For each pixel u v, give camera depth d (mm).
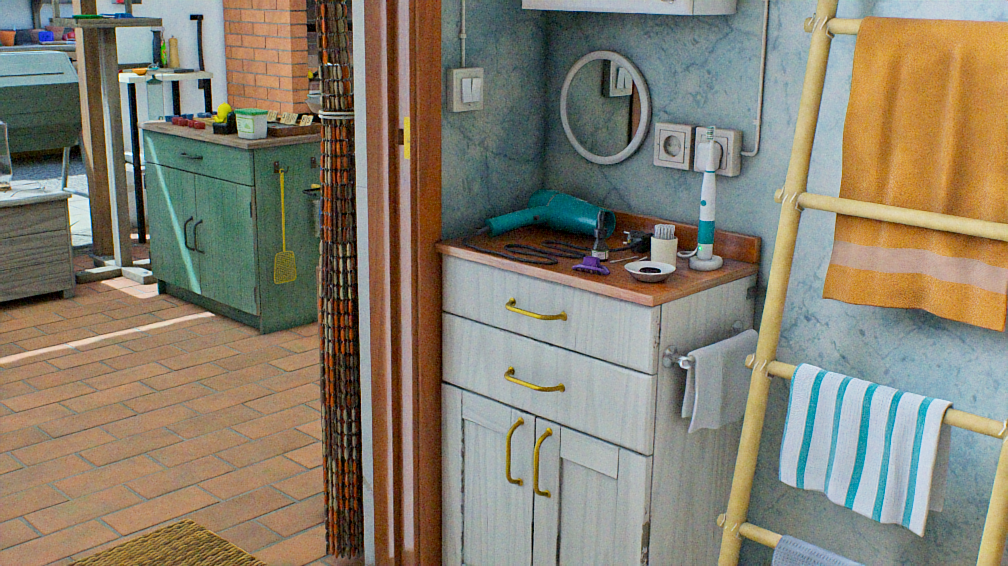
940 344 1838
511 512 2182
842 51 1866
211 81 6177
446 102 2148
